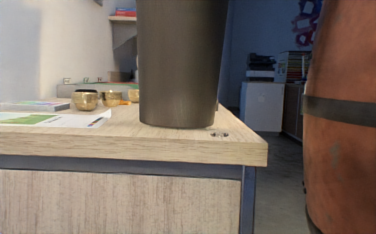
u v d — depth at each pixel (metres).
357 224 0.324
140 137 0.601
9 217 0.645
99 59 2.189
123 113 0.947
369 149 0.305
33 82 1.274
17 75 1.157
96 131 0.642
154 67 0.697
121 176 0.624
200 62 0.683
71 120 0.771
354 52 0.320
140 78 0.744
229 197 0.616
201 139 0.597
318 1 10.349
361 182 0.314
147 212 0.628
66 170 0.638
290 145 5.364
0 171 0.637
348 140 0.324
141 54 0.726
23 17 1.189
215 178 0.618
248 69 6.302
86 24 1.893
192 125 0.715
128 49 3.238
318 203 0.376
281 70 6.557
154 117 0.721
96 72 2.128
